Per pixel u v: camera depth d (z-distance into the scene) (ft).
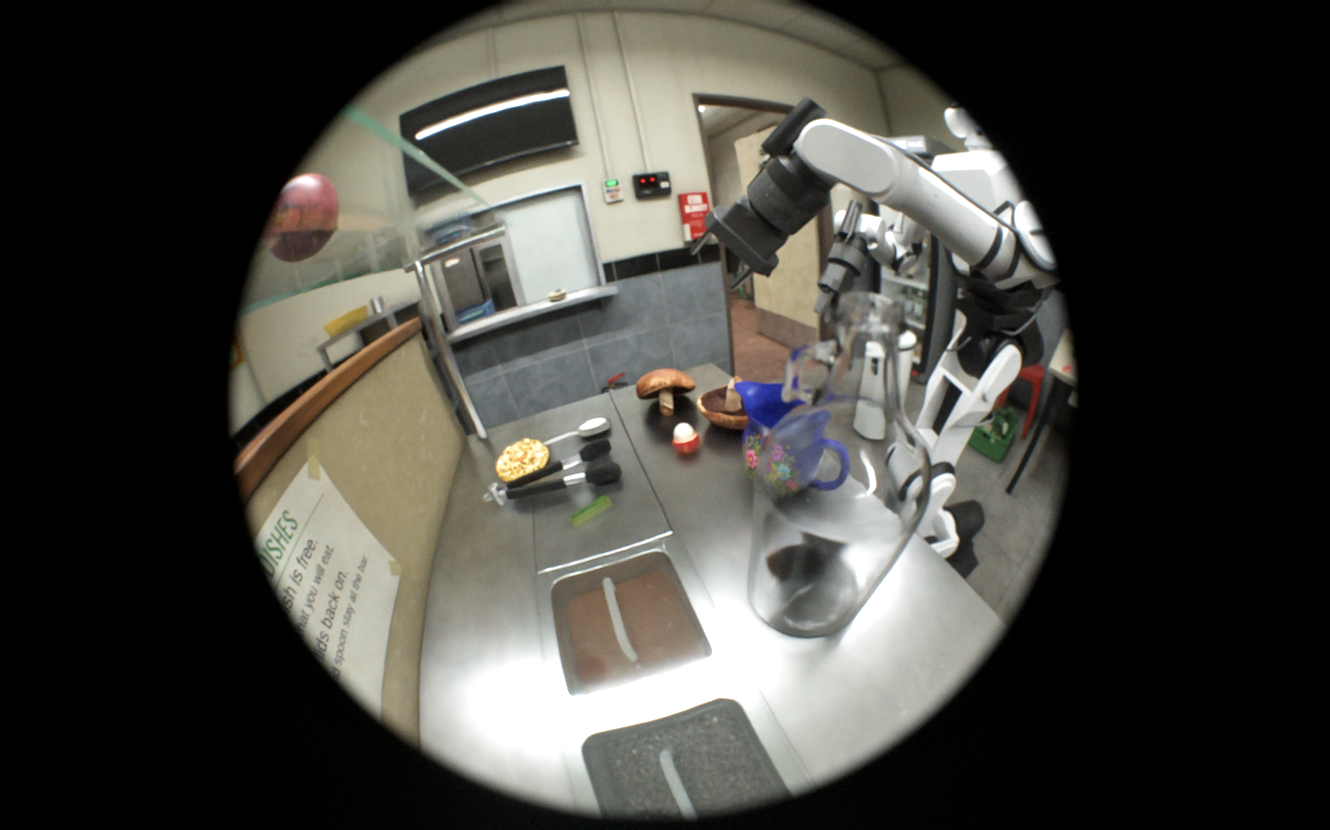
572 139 3.988
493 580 1.079
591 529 1.283
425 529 1.230
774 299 9.362
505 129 3.569
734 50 3.820
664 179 4.844
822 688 0.563
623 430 1.900
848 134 0.669
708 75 4.073
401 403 1.360
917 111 4.084
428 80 2.693
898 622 0.645
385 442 1.131
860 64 4.171
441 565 1.145
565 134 3.913
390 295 4.302
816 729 0.456
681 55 3.748
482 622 0.904
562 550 1.199
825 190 0.951
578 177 4.544
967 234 0.632
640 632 0.954
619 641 0.929
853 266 1.932
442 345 1.735
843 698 0.511
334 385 0.821
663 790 0.438
